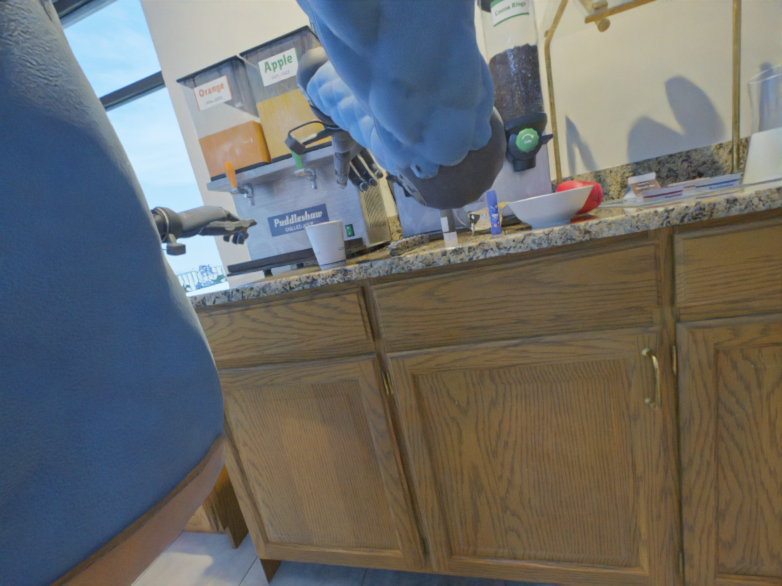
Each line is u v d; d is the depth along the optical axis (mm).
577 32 986
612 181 1033
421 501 773
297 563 1060
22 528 82
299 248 1013
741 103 939
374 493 804
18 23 86
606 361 606
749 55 911
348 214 950
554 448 663
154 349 113
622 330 584
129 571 107
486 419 682
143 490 107
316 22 168
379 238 1060
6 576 80
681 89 962
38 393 84
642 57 965
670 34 938
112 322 101
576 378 620
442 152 225
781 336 526
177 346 120
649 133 1006
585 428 638
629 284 558
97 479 95
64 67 94
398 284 658
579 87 1018
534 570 746
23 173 81
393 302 665
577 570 720
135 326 109
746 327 534
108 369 101
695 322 555
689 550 654
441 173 248
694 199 533
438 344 686
